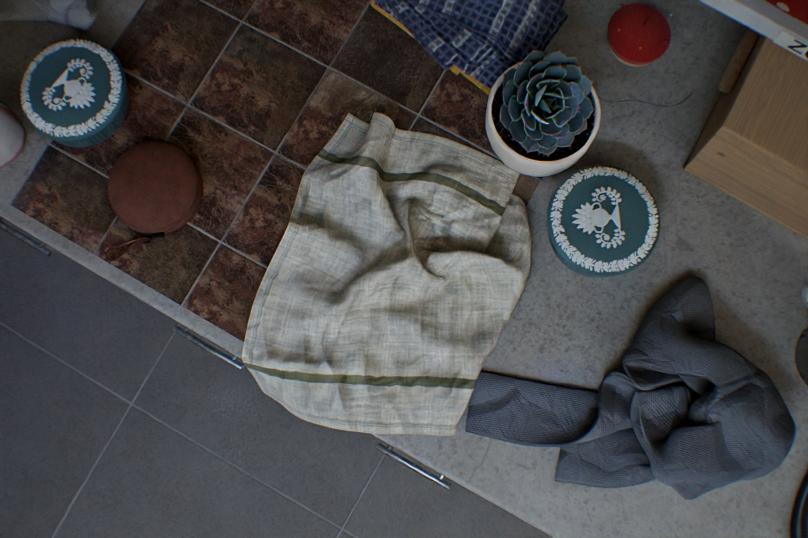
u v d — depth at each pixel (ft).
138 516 6.043
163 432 6.141
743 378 3.023
